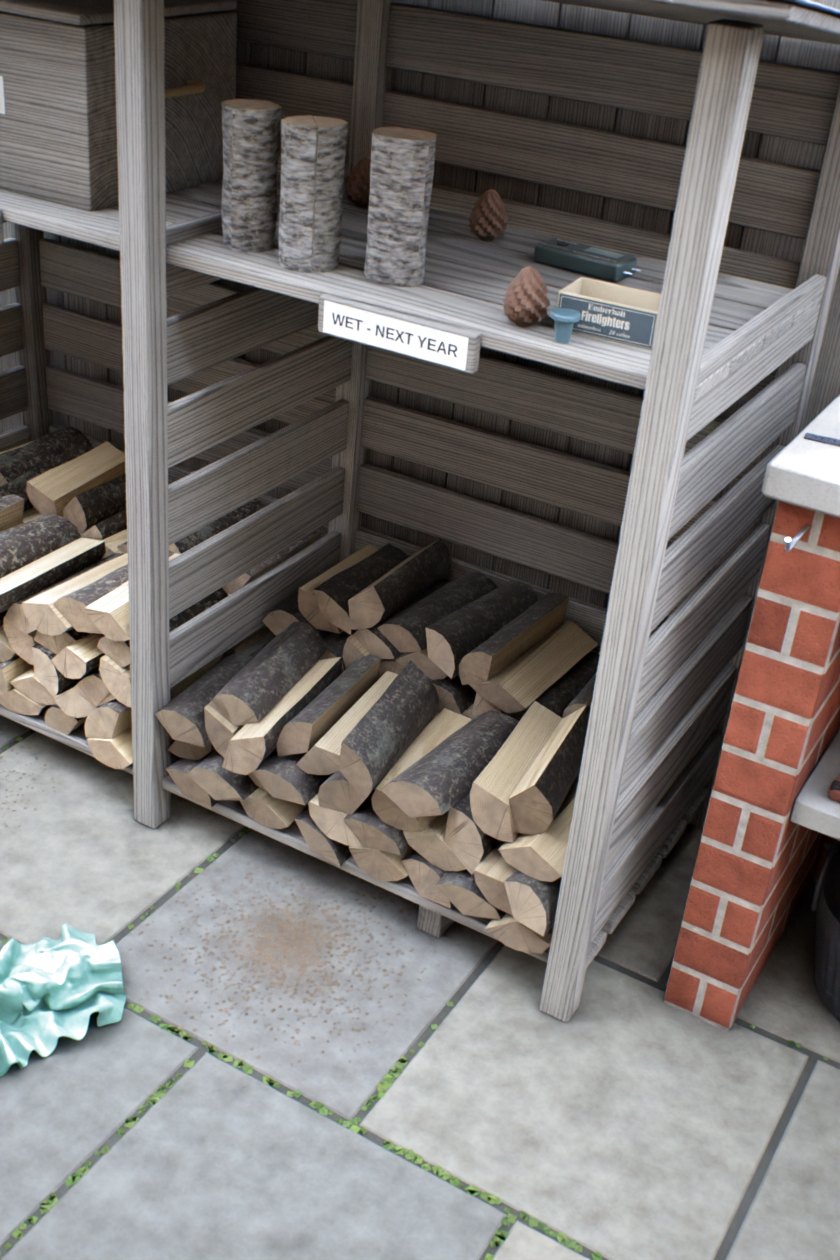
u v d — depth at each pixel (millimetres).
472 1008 1985
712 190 1403
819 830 1803
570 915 1887
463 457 2355
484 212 1967
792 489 1583
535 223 2121
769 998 2049
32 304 2684
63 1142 1734
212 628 2247
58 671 2265
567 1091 1868
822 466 1585
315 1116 1799
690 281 1452
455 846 1983
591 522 2340
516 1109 1836
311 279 1775
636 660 1682
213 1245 1628
